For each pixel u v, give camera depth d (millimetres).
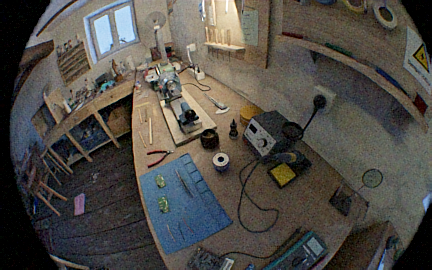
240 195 339
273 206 308
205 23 670
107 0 636
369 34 114
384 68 119
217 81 870
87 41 833
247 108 553
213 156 401
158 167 406
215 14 550
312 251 174
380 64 125
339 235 197
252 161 401
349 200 256
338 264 174
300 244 199
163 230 260
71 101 890
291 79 417
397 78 93
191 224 279
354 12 104
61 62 644
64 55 634
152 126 564
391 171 153
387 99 145
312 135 422
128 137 1649
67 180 957
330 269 183
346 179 329
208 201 328
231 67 703
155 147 473
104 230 683
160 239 240
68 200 739
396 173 133
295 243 222
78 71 961
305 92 383
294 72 393
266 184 358
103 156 1377
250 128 433
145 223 853
